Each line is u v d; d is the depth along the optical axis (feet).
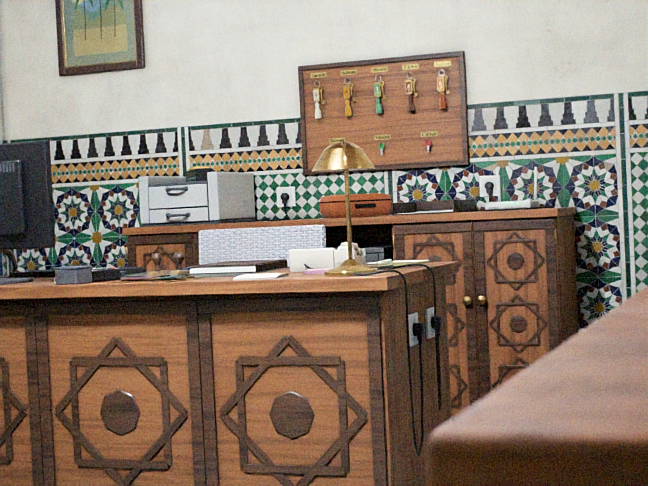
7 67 18.770
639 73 15.441
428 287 11.312
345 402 10.171
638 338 1.246
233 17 17.395
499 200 15.519
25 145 11.564
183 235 16.296
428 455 0.778
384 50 16.620
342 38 16.827
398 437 10.288
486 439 0.766
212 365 10.589
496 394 0.922
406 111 16.482
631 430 0.754
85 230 18.380
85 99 18.304
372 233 16.720
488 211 14.802
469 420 0.816
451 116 16.264
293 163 17.145
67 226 18.489
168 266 16.420
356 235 16.803
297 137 17.109
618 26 15.510
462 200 15.488
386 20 16.593
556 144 15.835
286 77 17.143
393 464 10.133
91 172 18.305
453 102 16.247
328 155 10.470
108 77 18.150
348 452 10.182
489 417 0.824
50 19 18.465
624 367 1.037
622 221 15.576
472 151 16.232
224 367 10.568
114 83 18.118
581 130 15.715
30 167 11.548
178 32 17.712
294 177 17.148
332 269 10.320
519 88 15.987
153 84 17.889
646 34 15.392
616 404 0.852
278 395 10.398
